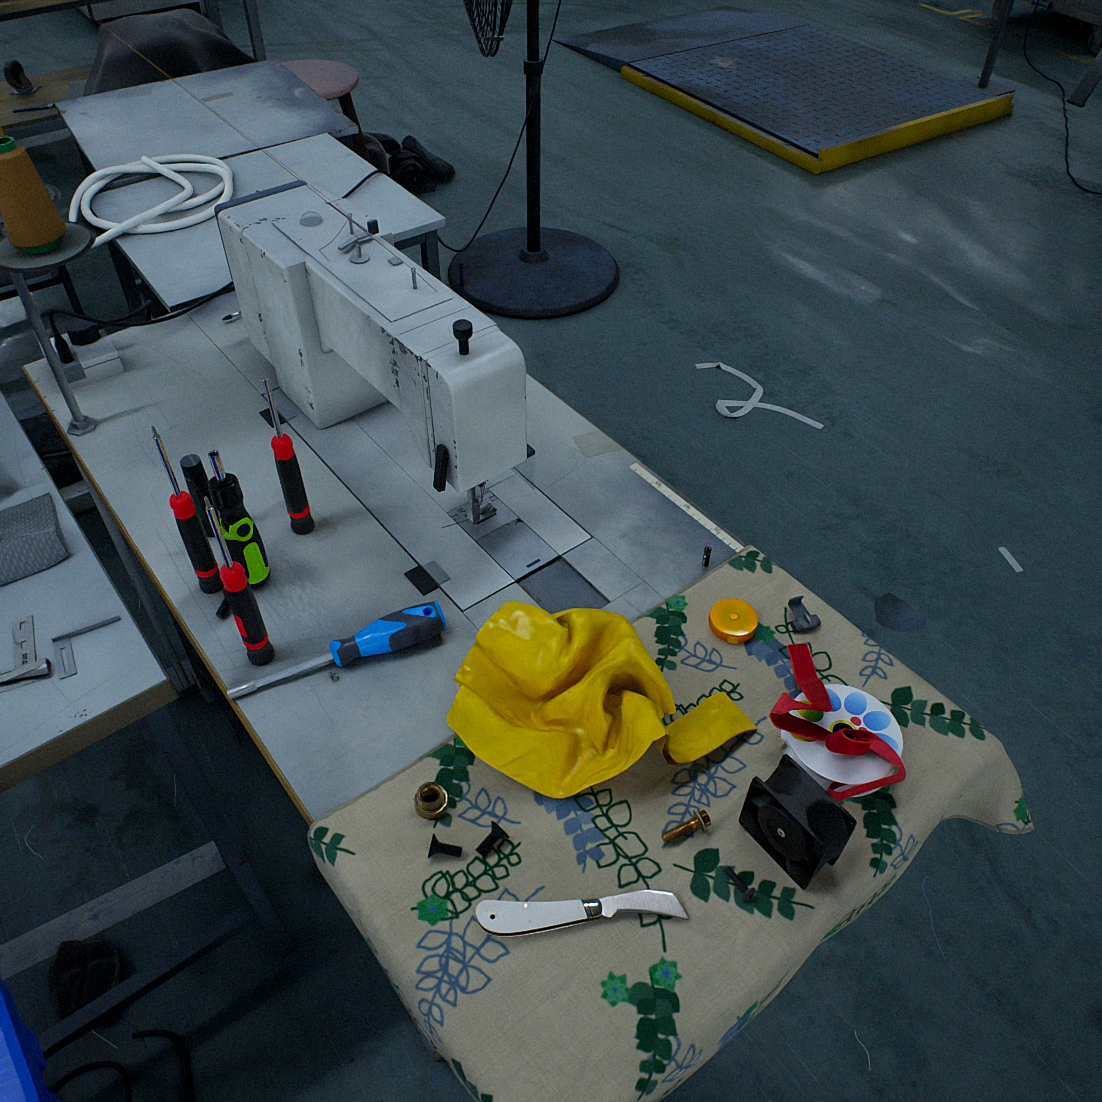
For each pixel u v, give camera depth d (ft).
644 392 8.200
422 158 10.993
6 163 2.853
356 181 5.584
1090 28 16.415
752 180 11.323
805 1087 4.337
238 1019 4.509
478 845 2.568
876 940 4.840
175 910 4.888
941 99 12.947
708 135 12.289
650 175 11.361
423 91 13.265
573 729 2.799
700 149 11.954
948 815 2.959
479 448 3.085
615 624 2.865
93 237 3.170
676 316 9.088
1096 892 5.028
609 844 2.578
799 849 2.415
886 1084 4.346
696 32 15.006
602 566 3.327
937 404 8.162
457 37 15.025
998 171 11.729
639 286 9.477
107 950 4.628
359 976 4.673
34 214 2.974
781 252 10.047
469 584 3.256
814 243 10.210
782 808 2.425
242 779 5.453
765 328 8.968
